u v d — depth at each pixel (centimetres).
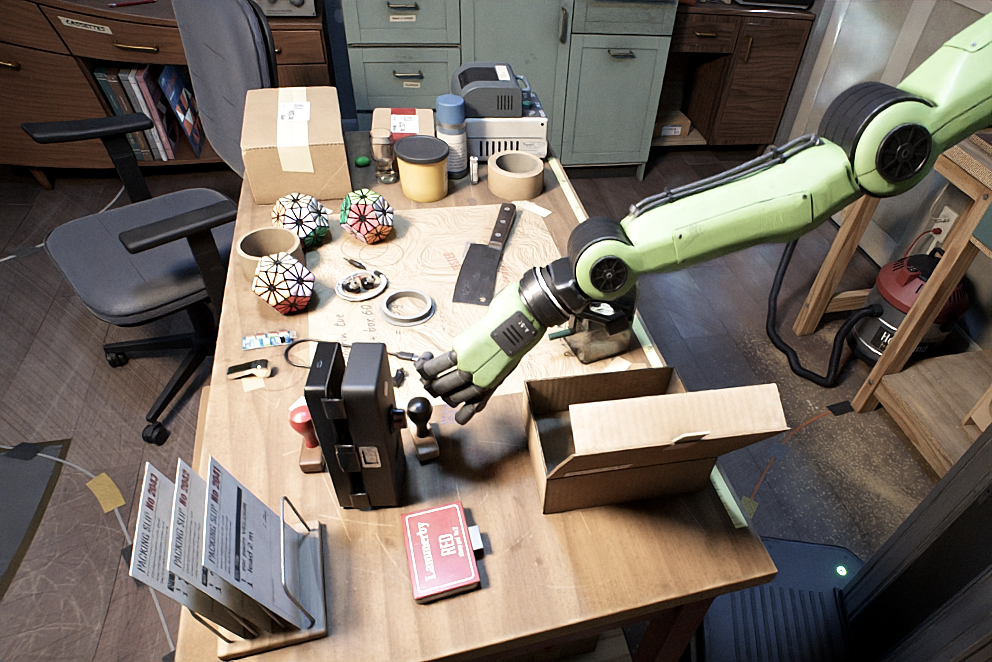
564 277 60.1
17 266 211.9
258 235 92.3
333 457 60.1
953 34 222.5
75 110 223.3
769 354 225.7
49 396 175.7
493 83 114.4
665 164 321.5
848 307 231.7
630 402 52.1
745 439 56.5
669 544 68.5
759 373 217.9
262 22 129.8
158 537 48.6
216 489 50.9
